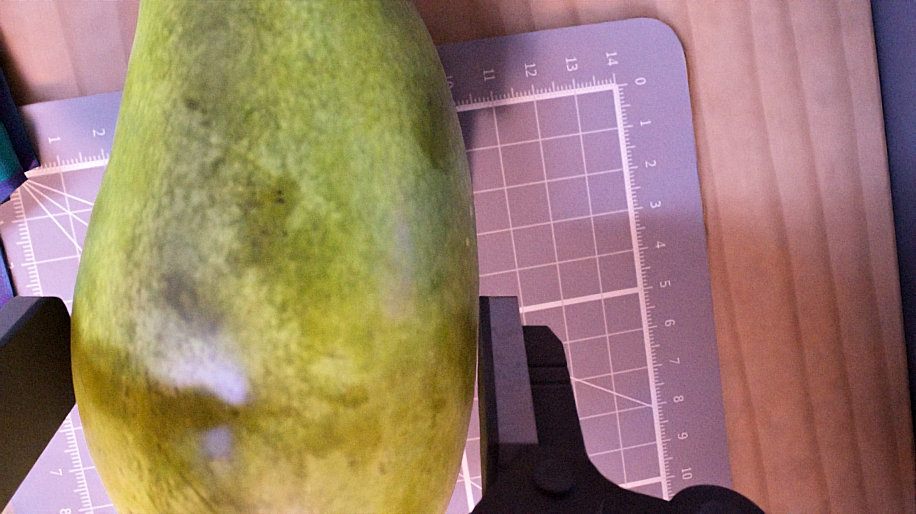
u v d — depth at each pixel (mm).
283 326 102
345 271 105
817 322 178
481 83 160
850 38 172
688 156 167
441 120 121
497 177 163
